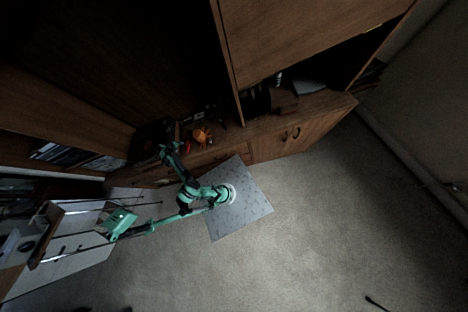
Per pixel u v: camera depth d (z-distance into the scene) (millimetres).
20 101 490
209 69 648
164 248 1376
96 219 1409
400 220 791
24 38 441
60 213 831
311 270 864
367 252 795
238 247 1094
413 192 813
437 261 685
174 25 472
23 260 723
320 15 291
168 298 1165
